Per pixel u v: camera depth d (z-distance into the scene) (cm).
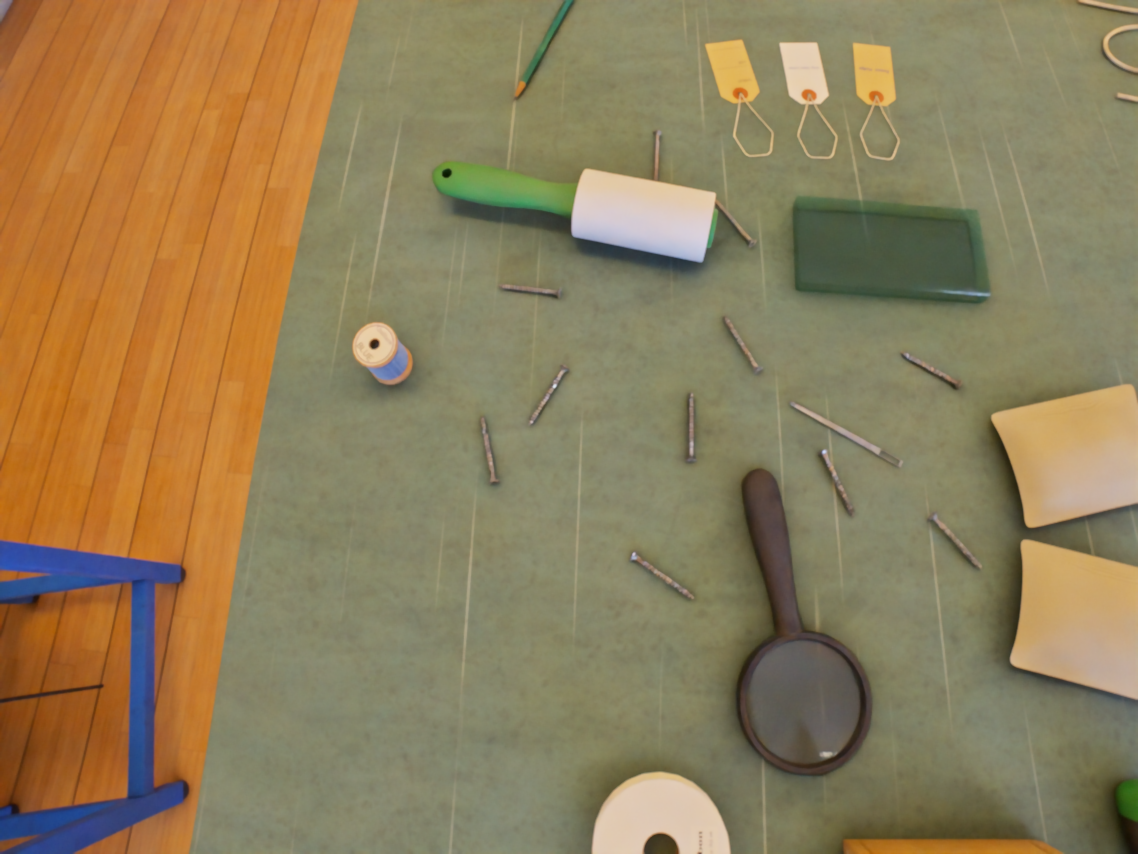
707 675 42.4
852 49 63.4
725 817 38.7
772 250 55.1
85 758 116.7
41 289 161.7
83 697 121.4
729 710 41.4
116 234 167.2
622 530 46.8
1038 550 42.7
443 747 41.4
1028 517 43.7
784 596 42.9
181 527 135.2
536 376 51.9
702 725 41.1
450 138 61.6
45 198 173.8
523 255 56.2
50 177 176.8
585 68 64.1
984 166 57.2
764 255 54.9
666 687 42.3
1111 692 39.9
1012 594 42.9
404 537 47.3
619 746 40.9
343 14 194.1
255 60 189.0
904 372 50.1
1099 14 64.1
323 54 187.9
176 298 158.2
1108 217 54.4
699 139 60.0
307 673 43.6
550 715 41.9
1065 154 57.3
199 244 164.2
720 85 62.3
